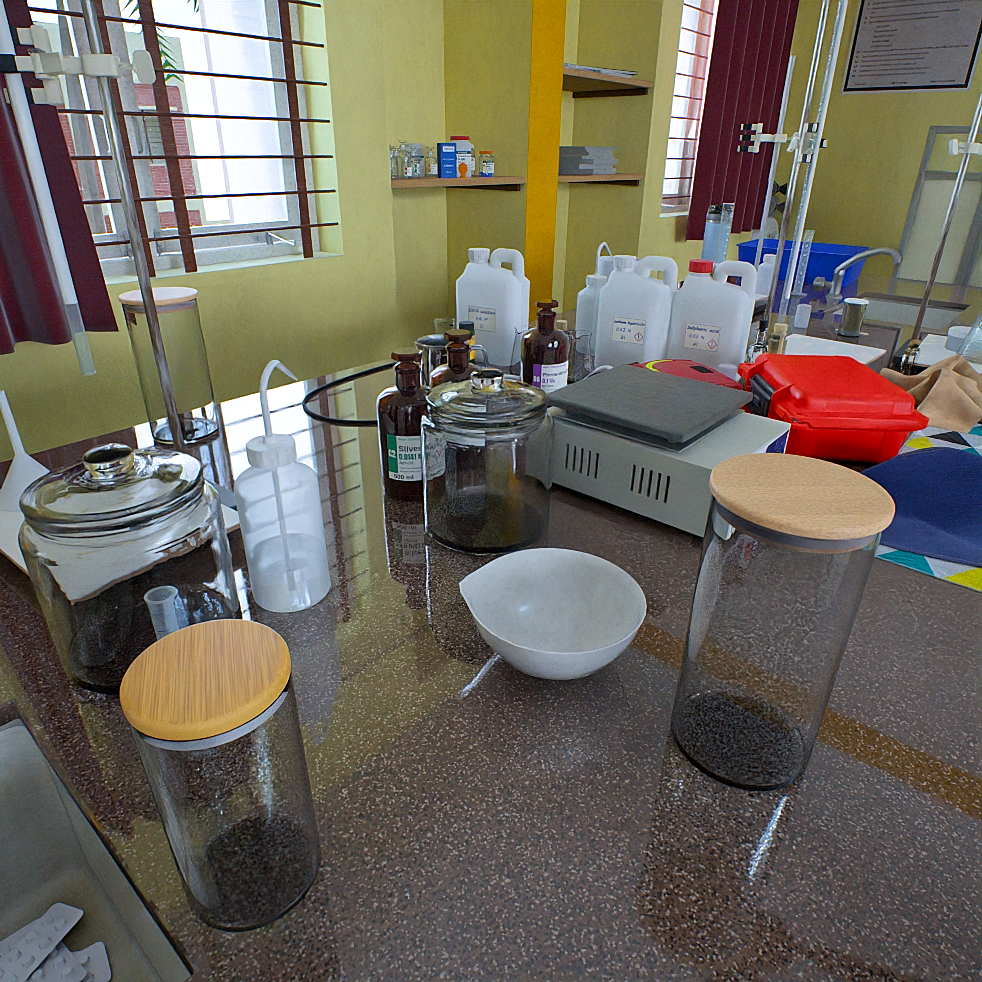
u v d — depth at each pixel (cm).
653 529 79.0
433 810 44.9
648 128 388.3
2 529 72.0
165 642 35.1
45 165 171.9
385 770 47.8
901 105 518.5
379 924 38.1
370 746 49.7
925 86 503.9
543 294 359.0
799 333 167.4
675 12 371.3
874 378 96.8
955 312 207.8
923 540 76.1
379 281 274.0
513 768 48.1
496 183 308.6
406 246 348.7
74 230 179.1
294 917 38.4
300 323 252.1
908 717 52.6
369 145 250.7
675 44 380.8
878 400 90.1
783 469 43.0
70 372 197.7
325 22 223.2
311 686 55.3
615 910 39.0
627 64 383.7
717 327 121.6
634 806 45.3
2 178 160.4
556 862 41.6
